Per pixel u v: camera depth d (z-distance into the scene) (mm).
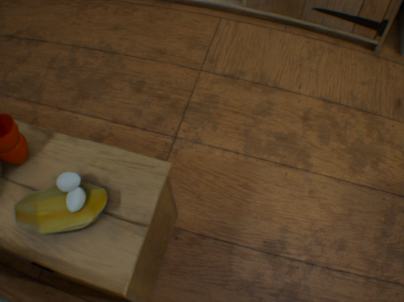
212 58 1607
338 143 1423
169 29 1687
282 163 1391
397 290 1176
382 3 1364
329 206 1316
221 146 1425
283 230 1284
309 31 1675
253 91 1530
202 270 1232
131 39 1667
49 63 1624
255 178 1368
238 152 1414
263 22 1699
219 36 1662
